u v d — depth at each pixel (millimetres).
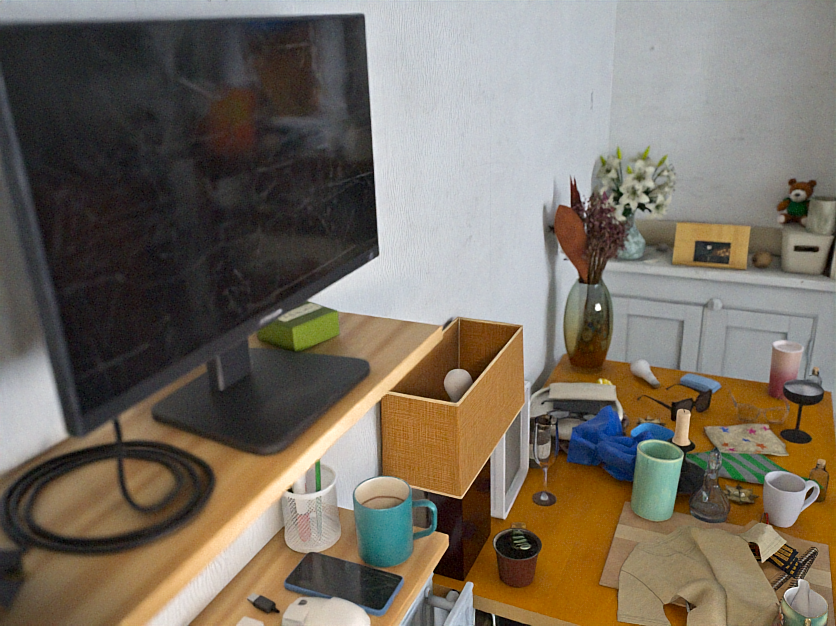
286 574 1039
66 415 566
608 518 1739
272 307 774
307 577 1018
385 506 1094
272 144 740
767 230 2870
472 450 1381
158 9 795
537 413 2125
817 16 2587
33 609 531
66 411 564
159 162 607
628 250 2880
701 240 2817
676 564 1579
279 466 686
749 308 2762
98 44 541
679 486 1833
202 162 652
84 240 549
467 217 1691
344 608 929
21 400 700
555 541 1671
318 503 1062
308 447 715
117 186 571
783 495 1647
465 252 1706
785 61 2670
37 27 497
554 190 2353
